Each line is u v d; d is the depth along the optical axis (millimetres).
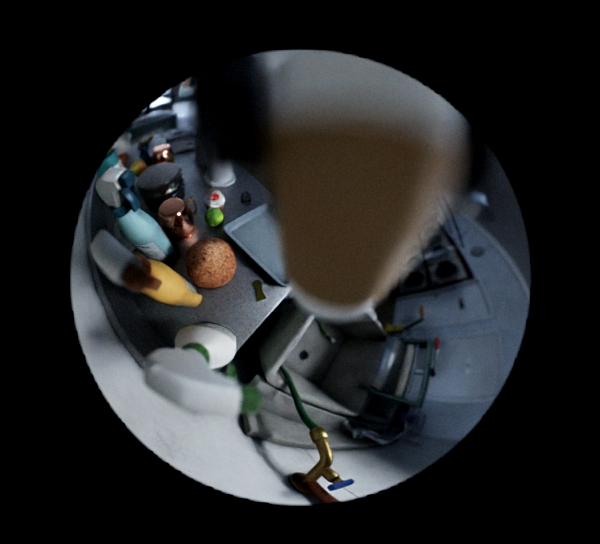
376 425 417
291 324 468
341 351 814
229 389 59
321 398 387
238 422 160
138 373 75
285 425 221
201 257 187
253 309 318
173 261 230
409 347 492
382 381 418
